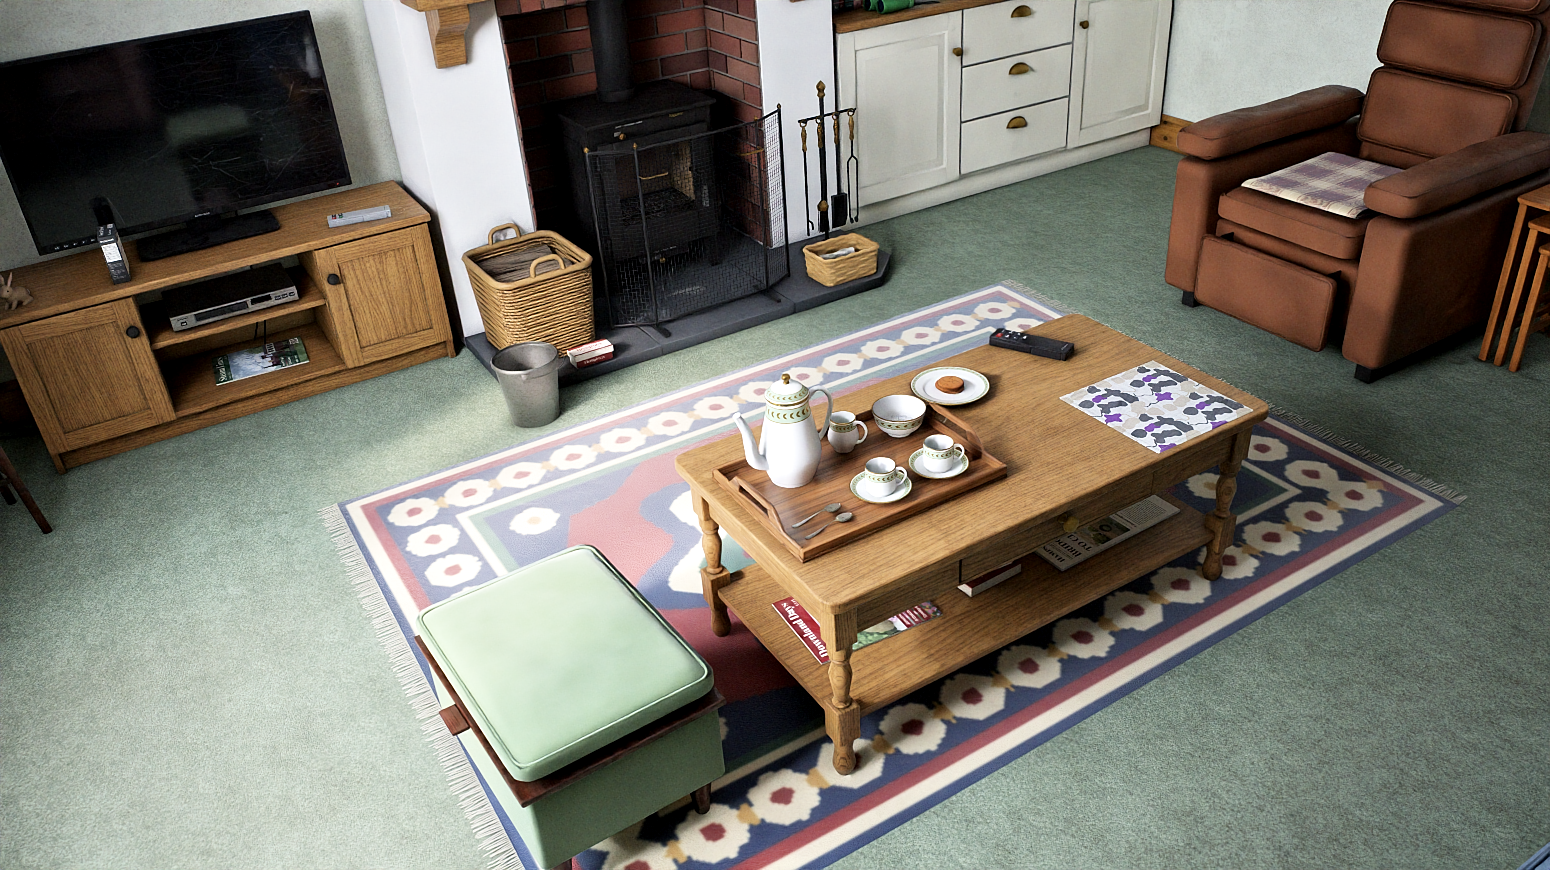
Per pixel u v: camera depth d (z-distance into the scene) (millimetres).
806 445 2158
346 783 2247
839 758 2163
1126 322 3741
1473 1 3340
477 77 3520
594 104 3958
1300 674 2343
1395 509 2789
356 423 3477
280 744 2348
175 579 2854
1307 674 2342
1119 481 2189
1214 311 3772
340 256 3467
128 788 2265
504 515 3001
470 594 2161
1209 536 2522
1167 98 5116
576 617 2066
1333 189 3373
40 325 3116
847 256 3988
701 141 3968
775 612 2389
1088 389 2471
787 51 4039
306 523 3033
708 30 4220
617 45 3883
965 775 2171
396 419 3483
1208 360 3492
